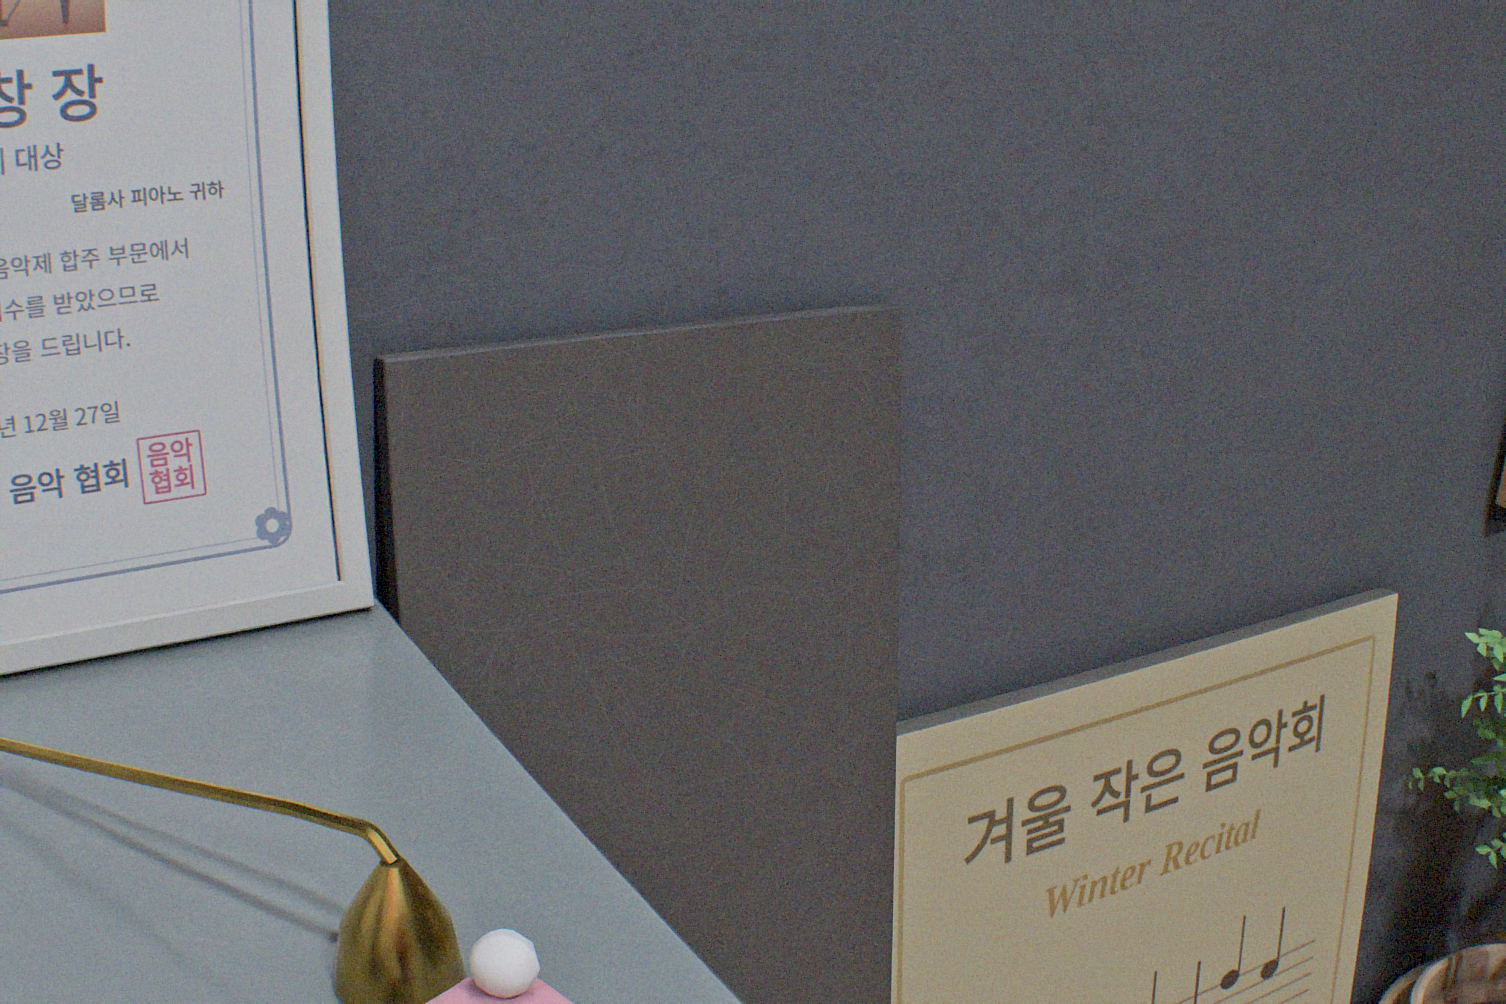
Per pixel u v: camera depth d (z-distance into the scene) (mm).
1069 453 876
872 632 794
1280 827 1047
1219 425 935
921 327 793
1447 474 1085
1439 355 1034
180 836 446
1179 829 991
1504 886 1371
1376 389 1007
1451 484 1092
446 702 533
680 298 717
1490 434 1100
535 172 660
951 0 739
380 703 528
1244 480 964
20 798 452
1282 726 1027
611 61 661
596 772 726
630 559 716
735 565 745
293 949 407
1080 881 952
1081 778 935
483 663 687
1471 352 1054
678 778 750
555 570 697
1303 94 883
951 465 834
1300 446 983
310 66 548
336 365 566
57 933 398
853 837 813
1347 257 949
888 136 746
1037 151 795
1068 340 848
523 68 641
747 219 721
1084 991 973
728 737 761
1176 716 969
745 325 725
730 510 738
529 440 680
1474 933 1371
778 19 695
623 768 734
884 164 750
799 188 730
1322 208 923
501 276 668
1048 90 786
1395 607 1071
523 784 492
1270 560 1004
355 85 607
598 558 707
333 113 606
